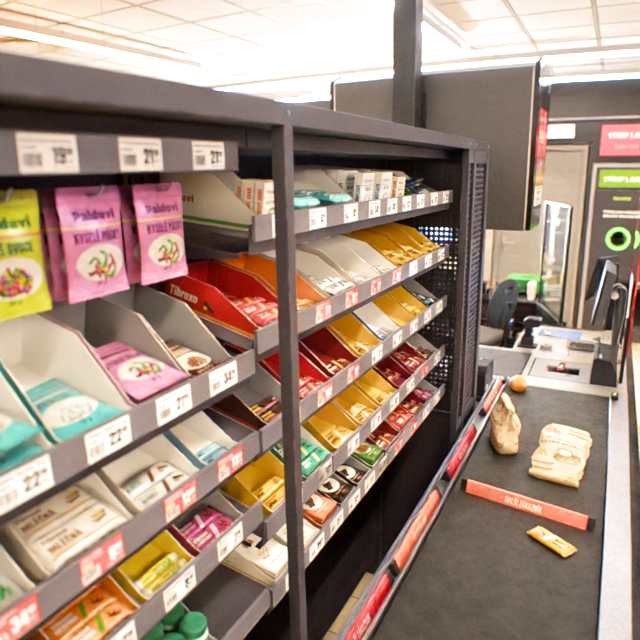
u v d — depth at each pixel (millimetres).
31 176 842
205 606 1082
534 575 1368
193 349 983
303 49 5639
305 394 1215
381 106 2473
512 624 1218
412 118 2314
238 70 6714
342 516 1395
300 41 5287
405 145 1531
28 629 612
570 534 1520
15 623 596
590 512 1616
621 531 1492
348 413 1516
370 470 1593
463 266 1962
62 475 636
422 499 1686
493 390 2464
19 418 661
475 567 1405
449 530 1557
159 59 5304
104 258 760
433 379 2228
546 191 5872
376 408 1617
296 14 4366
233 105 719
